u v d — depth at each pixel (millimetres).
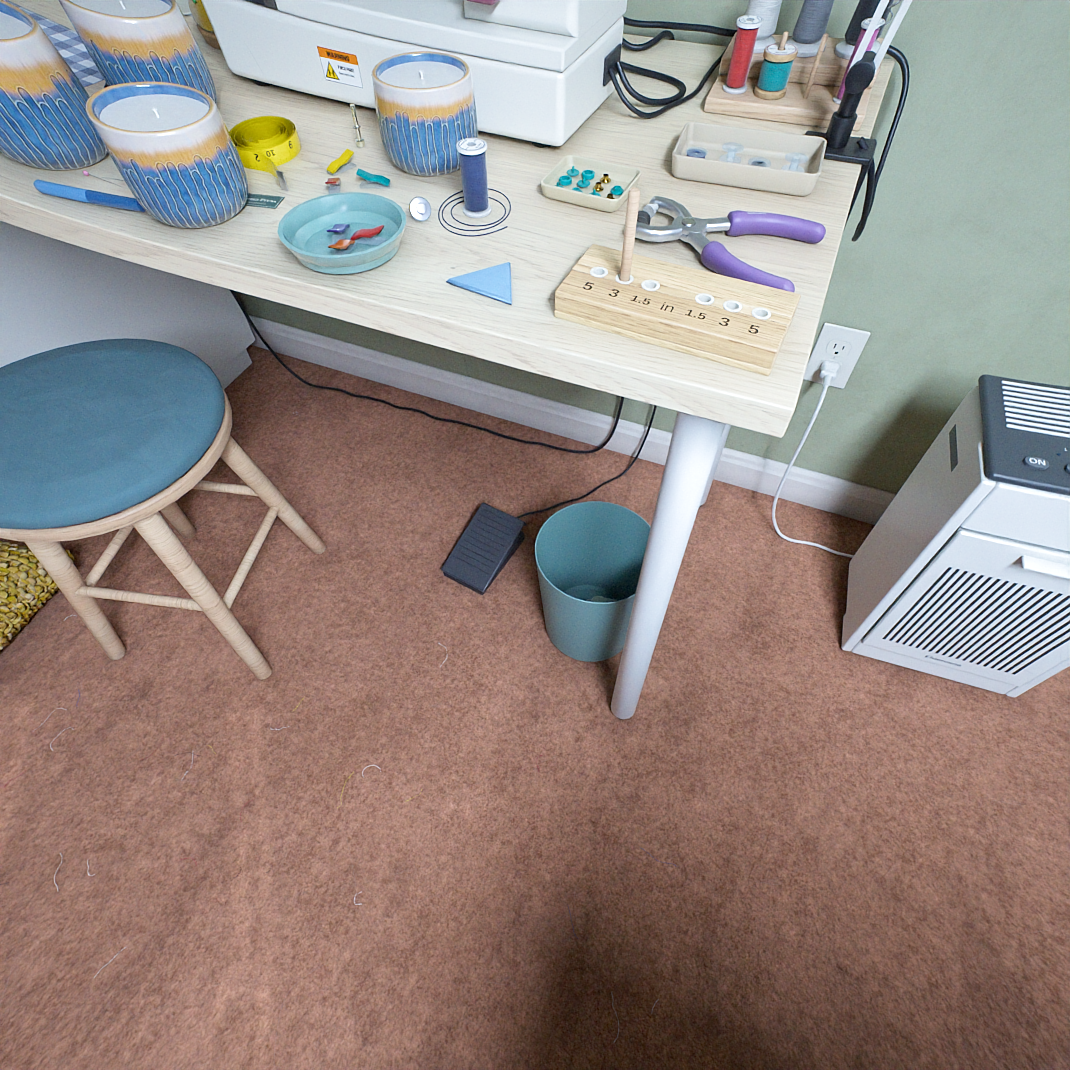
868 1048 830
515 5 579
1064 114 775
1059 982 880
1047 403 828
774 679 1106
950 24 750
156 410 828
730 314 450
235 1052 827
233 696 1090
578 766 1020
